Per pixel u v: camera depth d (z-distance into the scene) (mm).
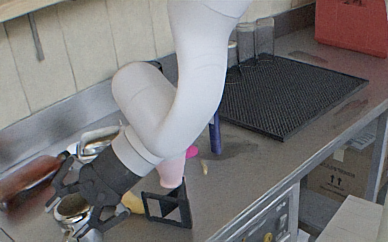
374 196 1589
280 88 1247
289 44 1584
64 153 962
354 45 1504
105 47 1080
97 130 1027
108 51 1093
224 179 934
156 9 1152
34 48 920
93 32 1029
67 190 661
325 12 1491
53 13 916
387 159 1976
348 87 1273
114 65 1130
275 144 1038
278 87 1271
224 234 835
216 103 525
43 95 997
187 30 453
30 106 982
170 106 531
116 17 1062
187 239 798
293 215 1092
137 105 531
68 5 936
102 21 1034
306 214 1948
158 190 908
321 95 1212
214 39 470
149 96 529
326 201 2016
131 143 619
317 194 2055
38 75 961
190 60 465
